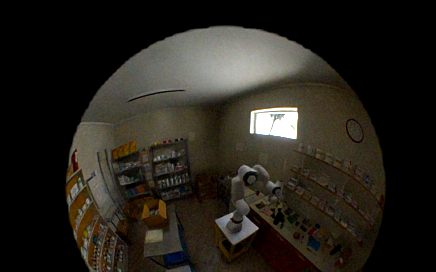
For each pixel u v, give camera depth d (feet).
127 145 4.135
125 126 3.656
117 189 4.245
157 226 3.324
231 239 2.917
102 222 1.590
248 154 6.289
